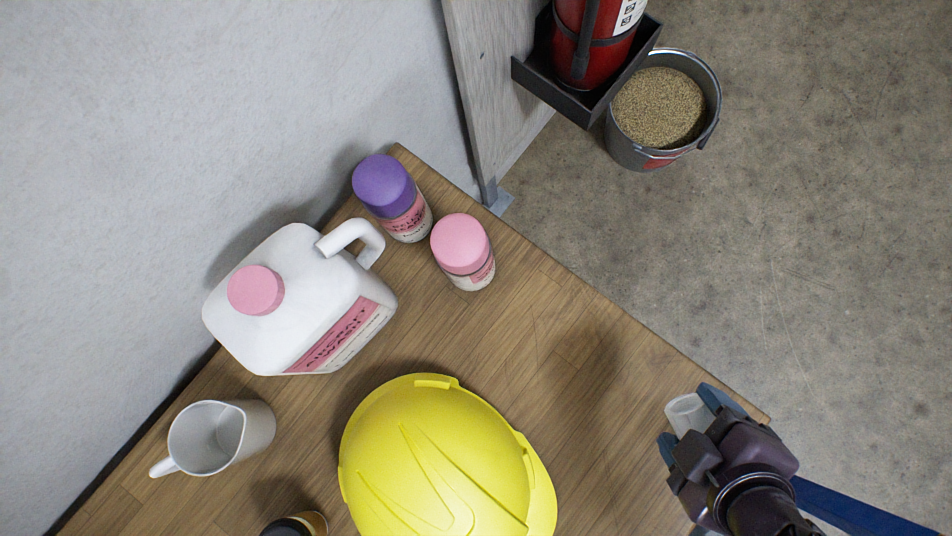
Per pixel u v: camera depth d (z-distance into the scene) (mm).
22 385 640
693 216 1793
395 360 853
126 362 766
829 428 1683
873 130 1806
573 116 1085
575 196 1821
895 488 1654
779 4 1882
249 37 575
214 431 844
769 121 1827
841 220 1770
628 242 1791
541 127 1840
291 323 616
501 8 888
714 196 1799
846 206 1776
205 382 862
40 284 564
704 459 552
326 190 905
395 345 857
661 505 806
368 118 869
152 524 836
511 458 722
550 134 1855
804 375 1708
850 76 1835
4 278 528
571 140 1849
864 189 1781
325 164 851
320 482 833
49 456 767
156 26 486
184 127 579
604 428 825
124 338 728
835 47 1851
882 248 1752
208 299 642
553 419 830
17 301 556
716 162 1815
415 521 658
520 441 797
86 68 461
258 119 663
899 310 1723
